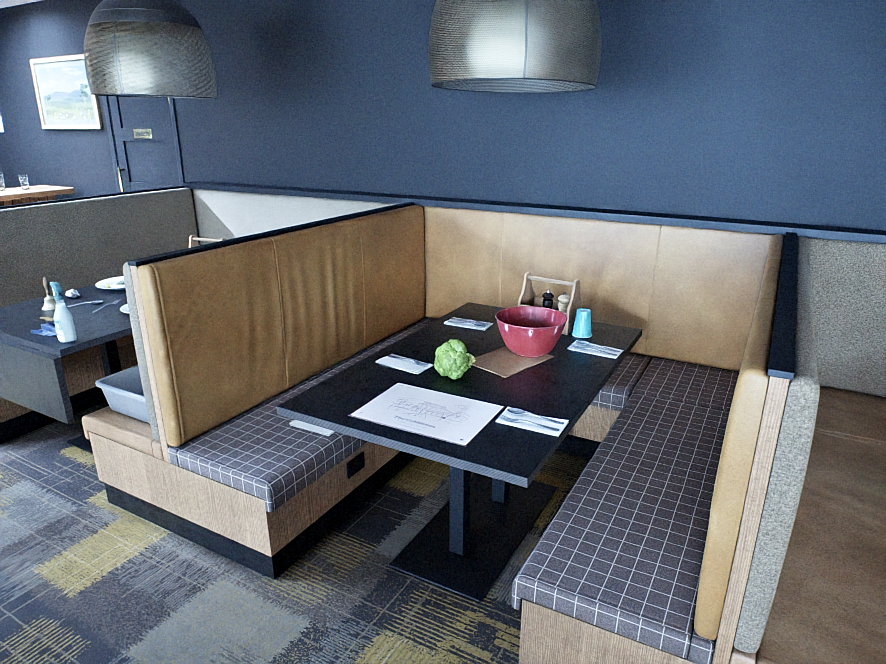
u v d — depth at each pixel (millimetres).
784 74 2688
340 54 3740
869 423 2562
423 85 3538
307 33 3808
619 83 3030
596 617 1605
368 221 3178
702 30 2790
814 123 2689
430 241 3694
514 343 2387
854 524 1918
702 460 2282
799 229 2714
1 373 2756
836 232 2648
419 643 2017
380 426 1892
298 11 3793
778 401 1232
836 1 2522
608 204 3232
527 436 1836
